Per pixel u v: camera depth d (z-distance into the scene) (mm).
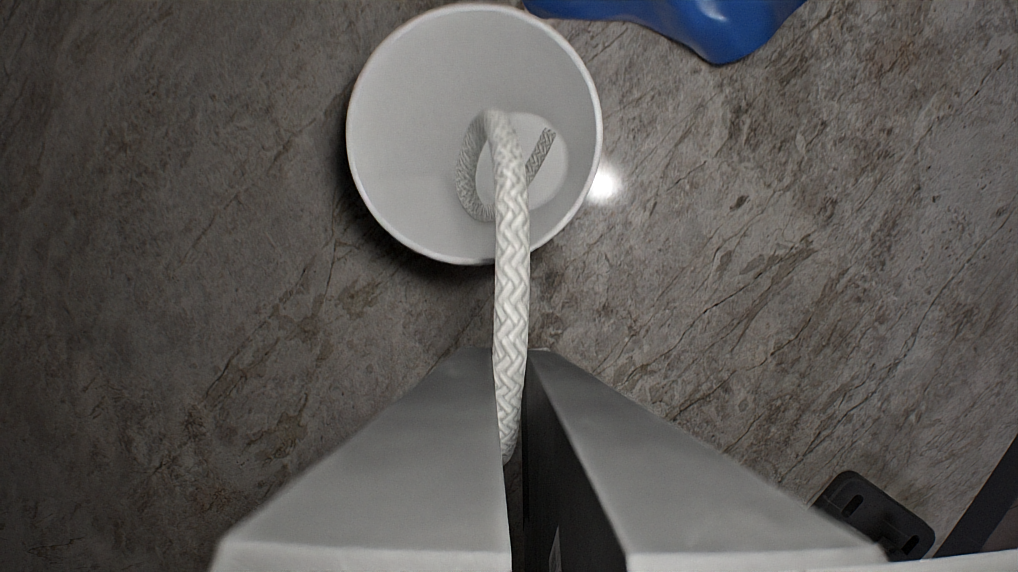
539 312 320
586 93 178
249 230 330
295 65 314
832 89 288
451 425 66
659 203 306
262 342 339
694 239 306
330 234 326
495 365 124
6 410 369
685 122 298
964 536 316
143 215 336
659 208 306
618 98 300
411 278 324
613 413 76
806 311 305
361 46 309
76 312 351
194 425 352
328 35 310
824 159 294
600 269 313
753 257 304
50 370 359
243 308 337
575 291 316
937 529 314
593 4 267
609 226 310
